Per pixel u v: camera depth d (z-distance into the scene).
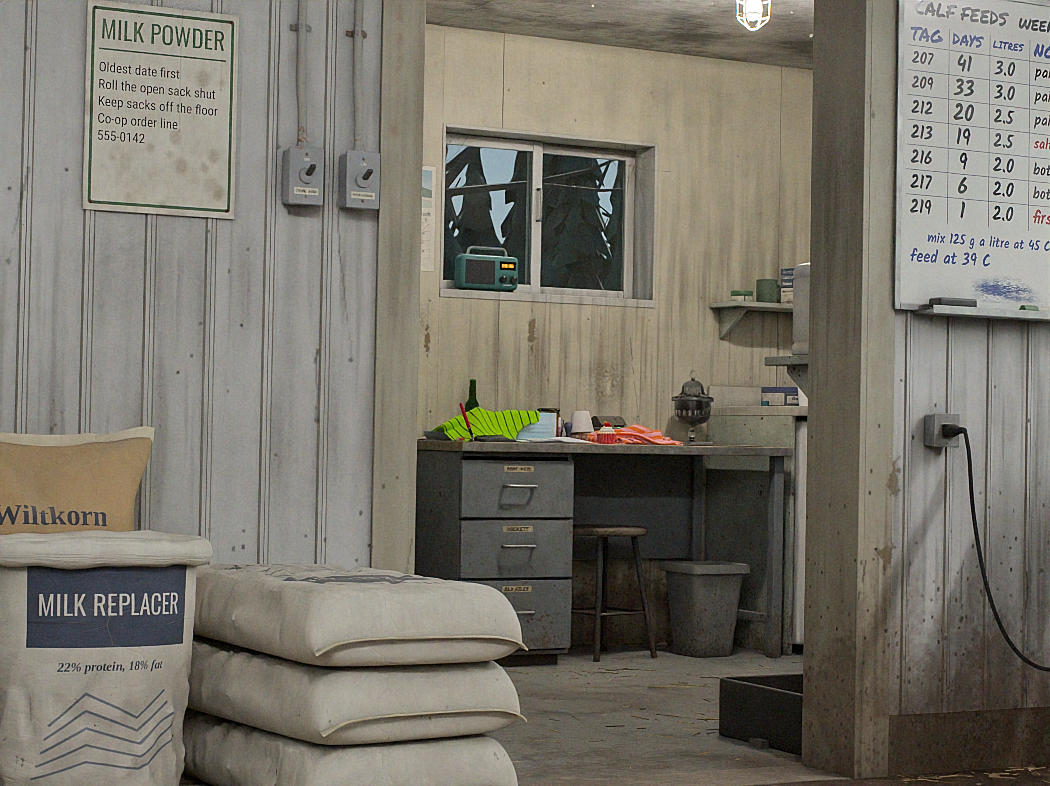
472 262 7.465
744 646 7.592
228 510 3.985
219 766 3.547
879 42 4.686
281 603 3.377
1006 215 4.842
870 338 4.666
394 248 4.136
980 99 4.810
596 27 7.361
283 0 4.046
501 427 7.073
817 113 4.835
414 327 4.155
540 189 7.656
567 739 5.180
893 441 4.708
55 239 3.837
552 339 7.574
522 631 6.802
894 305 4.689
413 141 4.157
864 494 4.656
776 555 7.272
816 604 4.786
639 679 6.521
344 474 4.095
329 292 4.080
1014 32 4.859
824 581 4.759
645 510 7.688
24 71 3.812
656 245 7.780
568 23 7.300
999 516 4.846
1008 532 4.858
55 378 3.834
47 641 3.124
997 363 4.848
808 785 4.544
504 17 7.218
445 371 7.376
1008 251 4.844
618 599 7.690
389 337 4.129
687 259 7.841
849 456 4.684
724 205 7.919
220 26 3.977
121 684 3.153
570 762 4.809
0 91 3.793
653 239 7.772
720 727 5.294
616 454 7.634
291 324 4.048
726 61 7.930
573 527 7.102
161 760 3.204
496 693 3.419
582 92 7.642
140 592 3.176
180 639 3.244
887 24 4.697
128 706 3.162
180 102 3.939
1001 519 4.849
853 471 4.669
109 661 3.146
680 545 7.756
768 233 8.010
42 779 3.125
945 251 4.759
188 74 3.947
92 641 3.134
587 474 7.578
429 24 7.362
